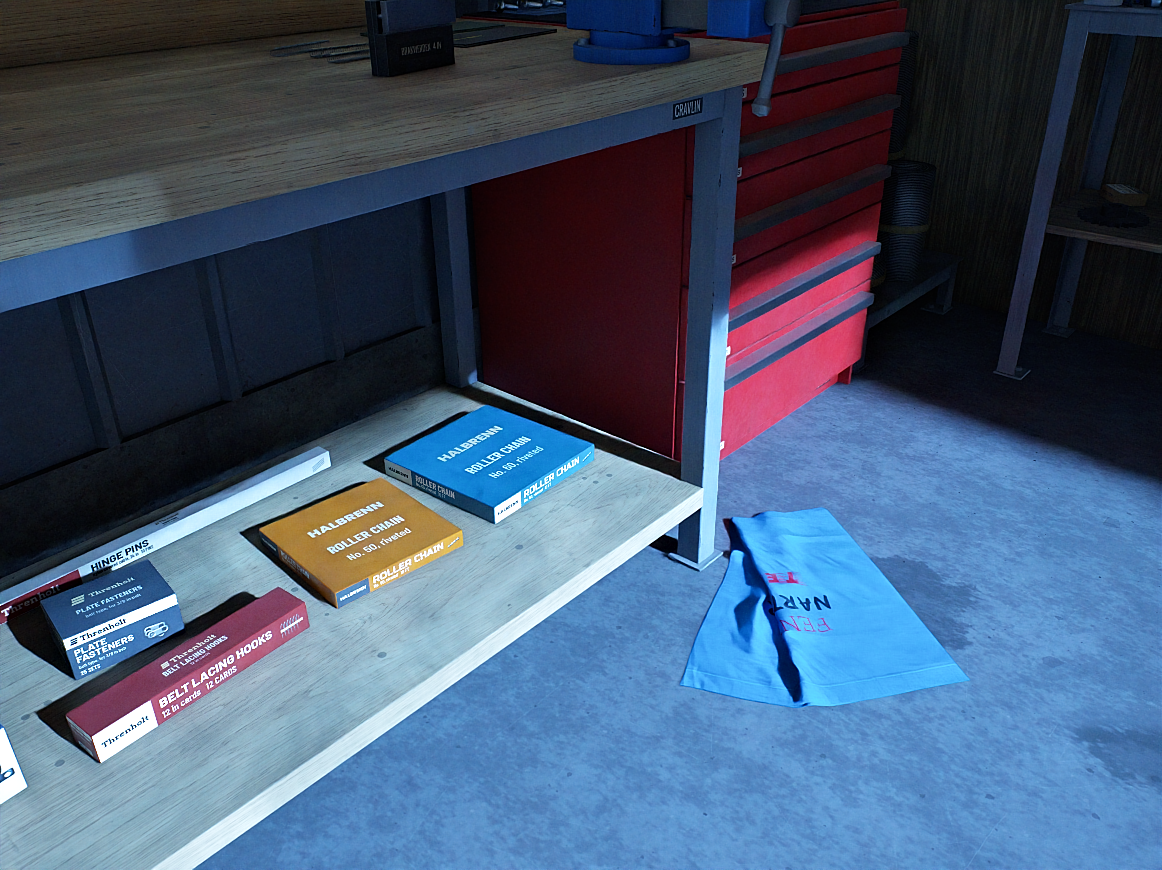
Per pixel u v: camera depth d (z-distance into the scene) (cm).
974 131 275.7
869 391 244.6
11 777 113.3
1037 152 266.6
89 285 81.2
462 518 165.2
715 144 145.0
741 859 125.4
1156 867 123.2
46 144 87.3
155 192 79.0
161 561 155.4
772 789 135.3
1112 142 253.5
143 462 167.1
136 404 164.5
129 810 112.3
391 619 142.0
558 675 156.0
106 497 163.9
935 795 133.9
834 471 210.5
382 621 141.7
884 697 150.6
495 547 157.6
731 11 114.0
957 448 218.6
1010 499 199.7
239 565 154.2
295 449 187.1
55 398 153.9
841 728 145.1
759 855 125.9
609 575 179.1
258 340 178.6
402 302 201.7
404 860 125.9
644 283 181.4
